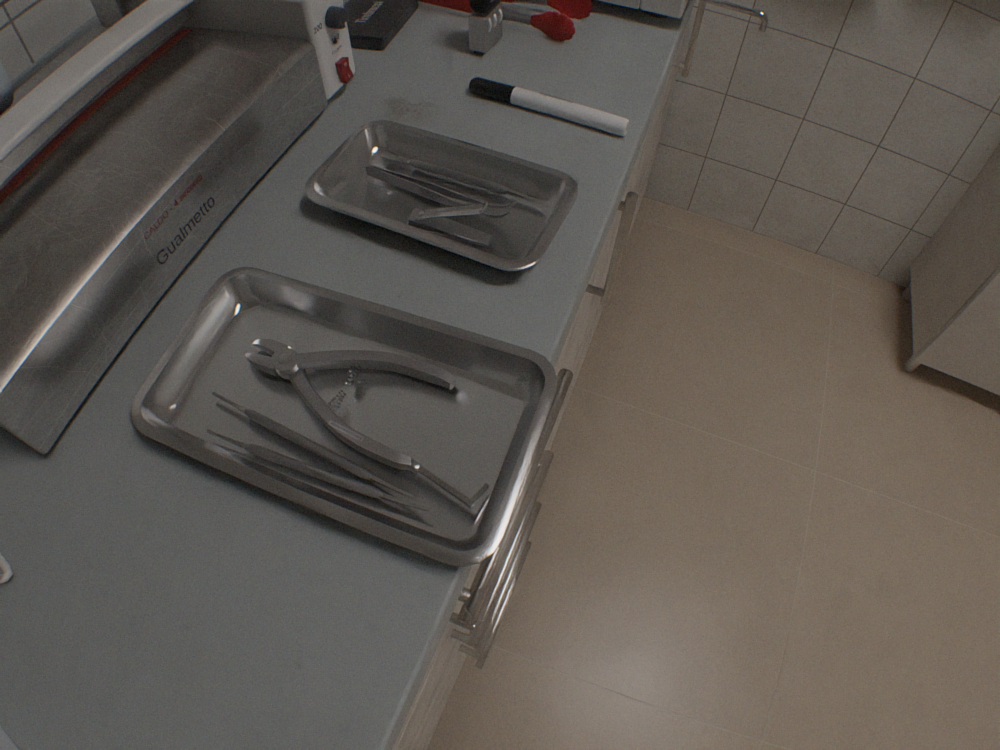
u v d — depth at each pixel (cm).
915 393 134.5
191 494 30.7
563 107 45.6
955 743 92.2
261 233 40.6
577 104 45.5
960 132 110.4
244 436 32.3
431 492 30.6
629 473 126.0
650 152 121.6
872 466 124.9
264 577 28.5
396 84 49.8
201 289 38.1
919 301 134.7
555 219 37.9
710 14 117.5
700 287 151.9
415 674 26.2
